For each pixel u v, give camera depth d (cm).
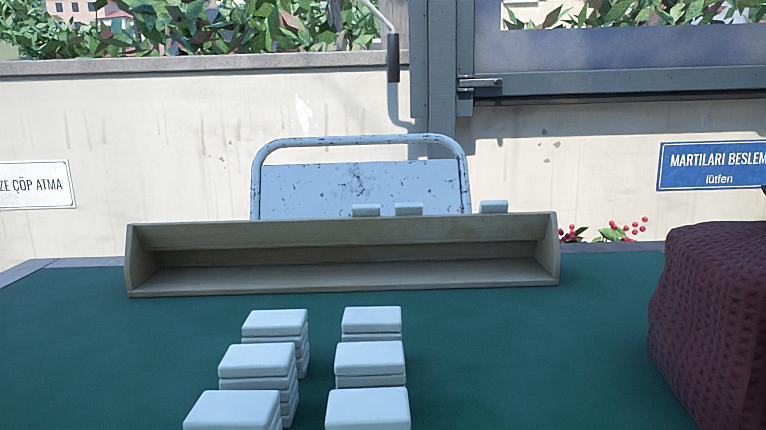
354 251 54.1
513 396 31.4
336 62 135.4
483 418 29.3
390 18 426.7
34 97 138.5
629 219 147.6
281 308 45.5
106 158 142.4
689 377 28.1
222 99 138.9
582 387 32.1
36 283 53.7
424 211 101.7
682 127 141.5
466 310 44.0
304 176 103.1
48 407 31.6
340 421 23.2
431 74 127.6
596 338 38.4
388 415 23.4
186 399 32.0
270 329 33.0
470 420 29.2
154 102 139.0
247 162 143.0
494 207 49.1
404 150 142.5
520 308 44.1
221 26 233.5
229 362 28.6
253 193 101.6
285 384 28.3
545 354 36.3
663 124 141.3
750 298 24.1
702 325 27.8
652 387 31.9
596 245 61.0
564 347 37.2
